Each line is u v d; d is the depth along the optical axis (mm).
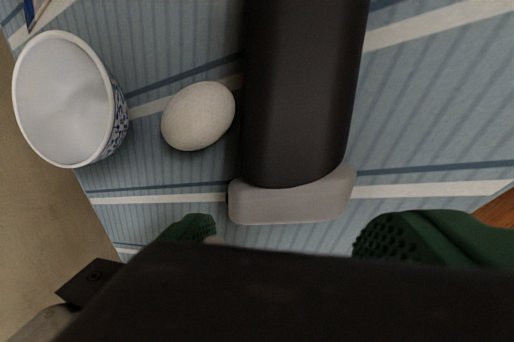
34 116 137
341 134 79
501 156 82
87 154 160
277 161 91
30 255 300
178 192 161
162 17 105
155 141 145
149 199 178
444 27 72
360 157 101
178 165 147
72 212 368
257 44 77
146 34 112
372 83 86
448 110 82
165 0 100
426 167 93
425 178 95
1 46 220
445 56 75
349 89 72
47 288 343
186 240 64
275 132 86
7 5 136
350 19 64
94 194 207
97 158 125
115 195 194
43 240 317
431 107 83
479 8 67
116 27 116
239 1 90
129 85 131
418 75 80
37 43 96
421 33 75
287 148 87
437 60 76
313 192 95
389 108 88
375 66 84
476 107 78
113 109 98
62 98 138
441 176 93
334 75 71
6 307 278
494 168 85
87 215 410
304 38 69
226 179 138
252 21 76
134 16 109
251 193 108
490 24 68
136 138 150
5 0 135
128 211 199
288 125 83
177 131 102
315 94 75
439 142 87
